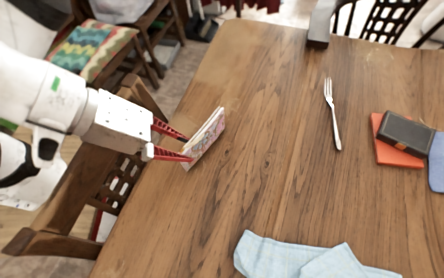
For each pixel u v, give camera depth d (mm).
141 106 557
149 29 1818
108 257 454
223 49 711
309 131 554
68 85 284
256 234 455
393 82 604
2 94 244
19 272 1149
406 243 424
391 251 420
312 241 441
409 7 778
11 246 362
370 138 532
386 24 832
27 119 261
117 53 1215
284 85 626
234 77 654
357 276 395
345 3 740
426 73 610
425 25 1686
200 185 511
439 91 579
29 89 253
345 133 543
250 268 417
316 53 672
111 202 539
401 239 428
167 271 436
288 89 619
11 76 245
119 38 1187
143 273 437
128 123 355
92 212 605
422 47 1651
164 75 1701
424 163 492
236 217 473
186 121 596
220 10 1973
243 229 461
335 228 448
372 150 517
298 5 1992
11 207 629
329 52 671
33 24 283
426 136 488
